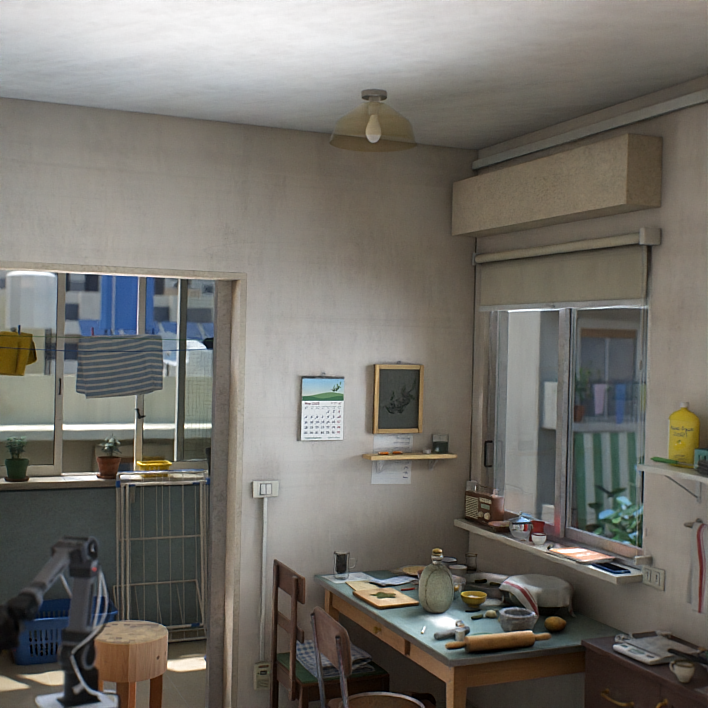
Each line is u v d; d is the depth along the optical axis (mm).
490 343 4887
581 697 4117
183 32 3178
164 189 4364
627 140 3665
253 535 4545
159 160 4354
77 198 4219
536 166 4208
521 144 4616
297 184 4605
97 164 4250
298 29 3119
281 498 4595
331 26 3082
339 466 4706
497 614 4011
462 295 4953
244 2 2882
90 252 4243
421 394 4851
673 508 3636
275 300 4571
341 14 2967
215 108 4213
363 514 4758
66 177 4201
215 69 3604
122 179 4292
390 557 4817
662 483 3693
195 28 3134
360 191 4730
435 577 3985
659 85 3679
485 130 4518
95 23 3108
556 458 4367
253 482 4532
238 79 3735
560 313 4361
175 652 5817
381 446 4790
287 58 3442
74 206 4215
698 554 3382
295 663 4092
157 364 5827
